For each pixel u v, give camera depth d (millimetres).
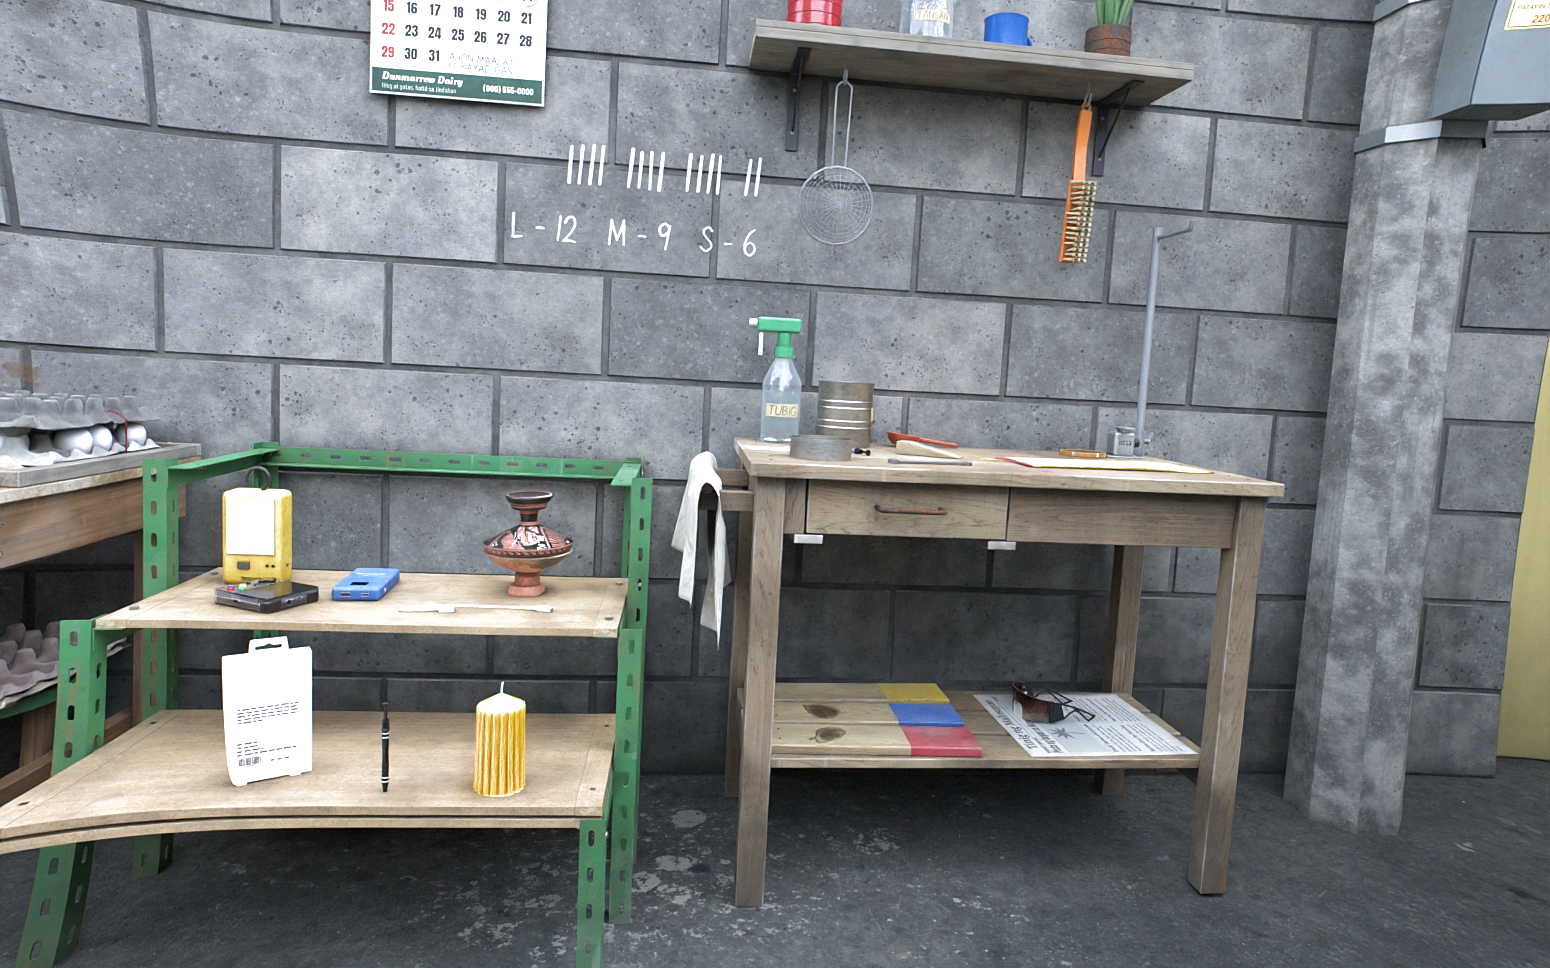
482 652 1819
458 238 1739
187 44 1654
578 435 1800
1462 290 1998
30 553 1311
